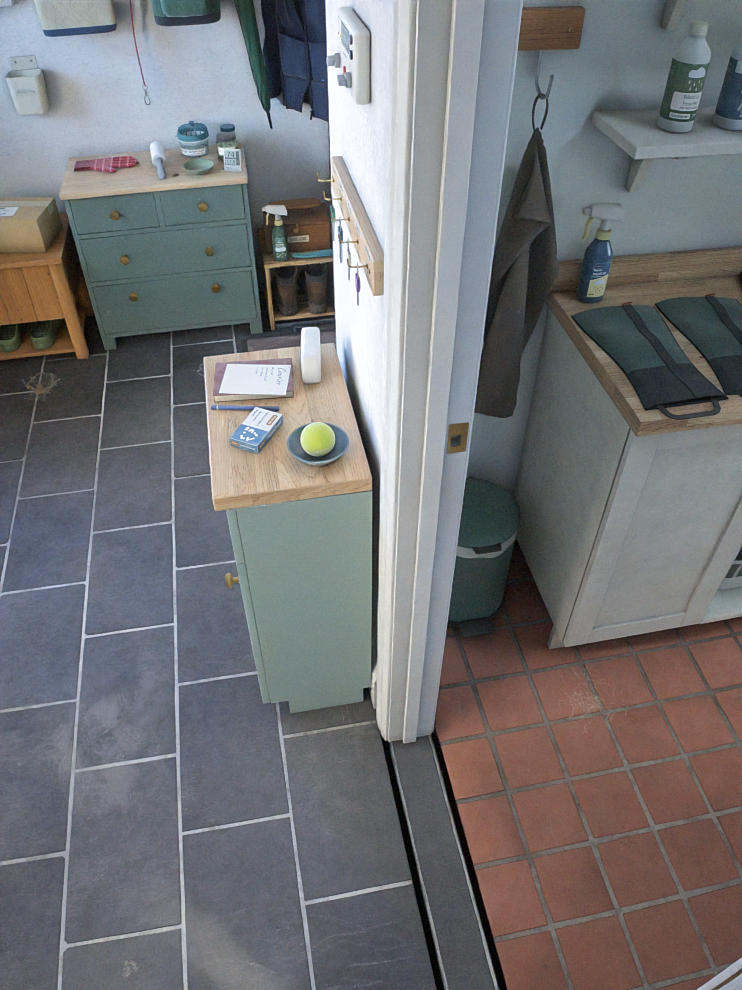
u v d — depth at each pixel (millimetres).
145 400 2930
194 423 2831
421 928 1626
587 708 2003
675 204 1685
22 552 2383
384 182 1080
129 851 1739
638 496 1628
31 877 1693
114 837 1761
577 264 1726
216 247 2943
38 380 3025
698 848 1741
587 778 1866
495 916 1642
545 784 1858
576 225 1678
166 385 2997
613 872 1706
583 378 1680
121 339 3226
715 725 1964
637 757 1904
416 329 1074
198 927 1625
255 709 2002
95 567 2342
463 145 889
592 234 1701
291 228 3049
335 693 1964
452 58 818
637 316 1662
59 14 2510
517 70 1420
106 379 3029
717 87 1511
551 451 1924
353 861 1727
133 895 1669
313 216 3079
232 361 1672
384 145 1047
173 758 1904
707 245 1778
